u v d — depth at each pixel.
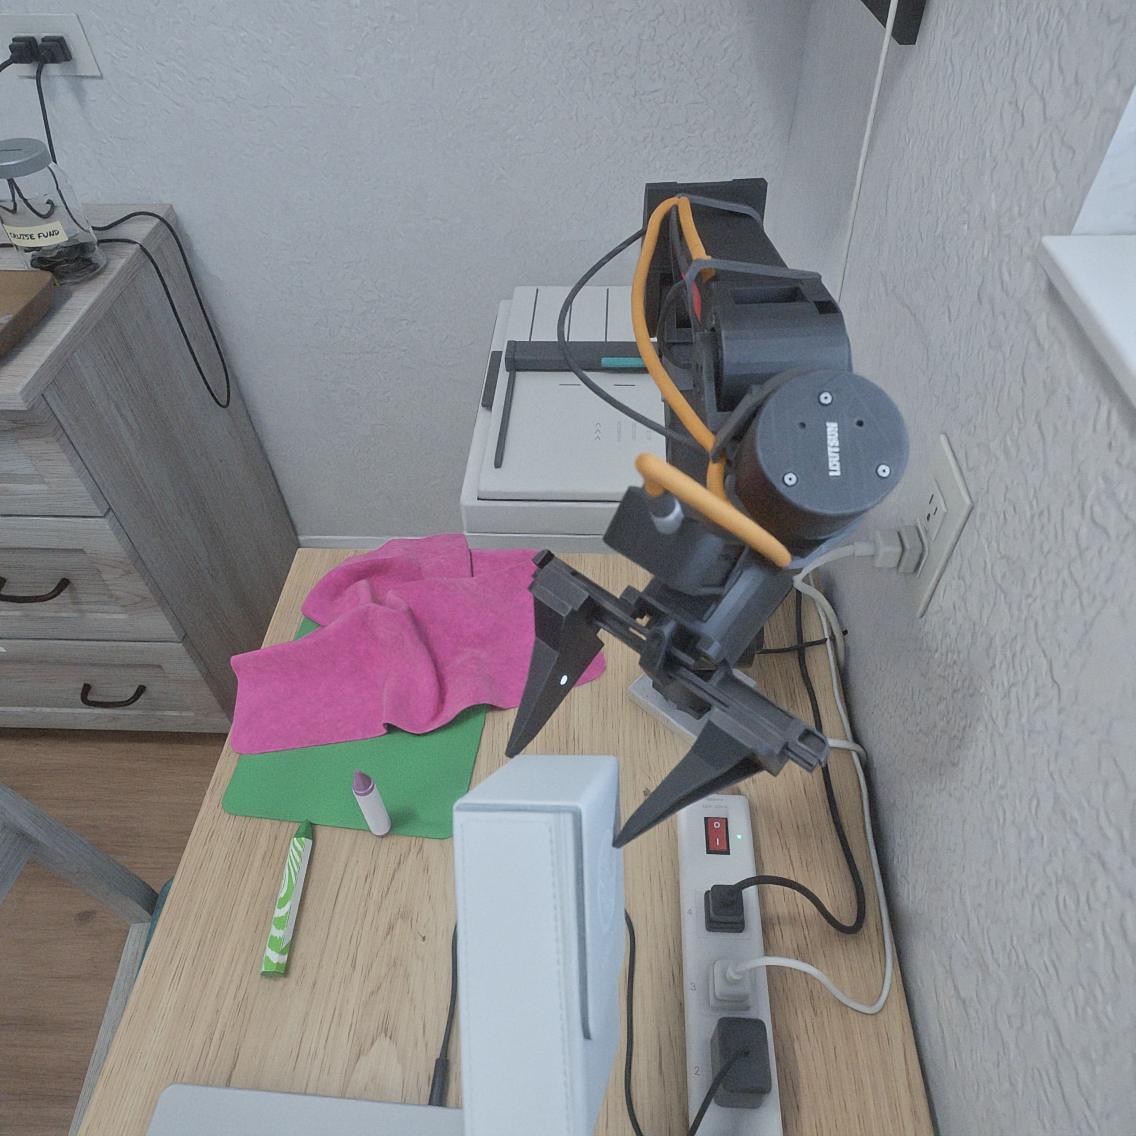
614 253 0.526
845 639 0.820
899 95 0.695
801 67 1.082
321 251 1.306
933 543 0.584
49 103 1.167
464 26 1.070
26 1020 1.295
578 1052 0.321
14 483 1.083
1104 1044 0.385
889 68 0.723
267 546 1.626
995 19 0.519
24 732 1.643
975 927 0.520
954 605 0.560
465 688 0.759
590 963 0.321
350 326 1.403
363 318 1.390
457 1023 0.591
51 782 1.567
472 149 1.181
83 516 1.120
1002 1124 0.483
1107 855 0.384
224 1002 0.605
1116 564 0.381
